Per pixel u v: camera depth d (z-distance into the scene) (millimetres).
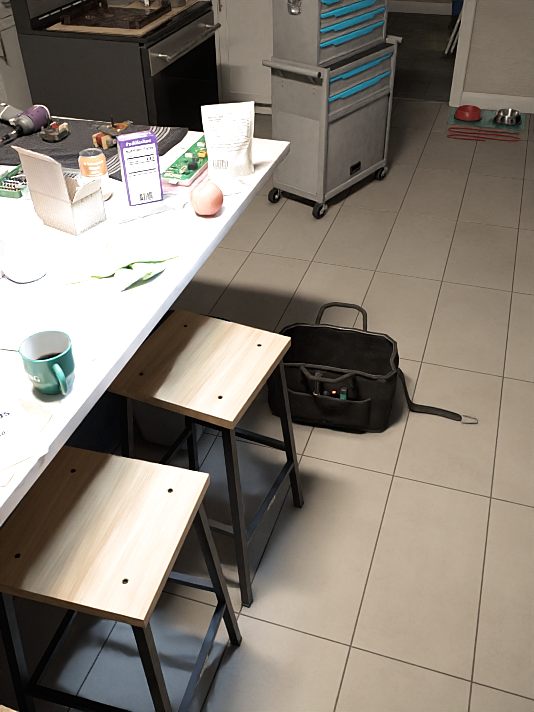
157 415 2263
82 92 3276
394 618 1860
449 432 2405
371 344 2476
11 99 4369
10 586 1204
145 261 1497
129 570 1226
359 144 3696
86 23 3214
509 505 2152
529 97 4780
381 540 2057
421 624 1846
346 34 3328
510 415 2466
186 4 3497
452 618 1858
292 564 1997
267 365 1668
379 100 3682
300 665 1763
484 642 1804
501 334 2840
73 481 1390
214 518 2130
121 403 1675
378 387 2282
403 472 2265
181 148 2044
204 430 2431
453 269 3239
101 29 3130
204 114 1768
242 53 4623
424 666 1756
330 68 3272
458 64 4787
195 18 3481
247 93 4767
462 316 2943
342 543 2051
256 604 1899
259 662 1771
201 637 1826
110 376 1256
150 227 1664
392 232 3526
